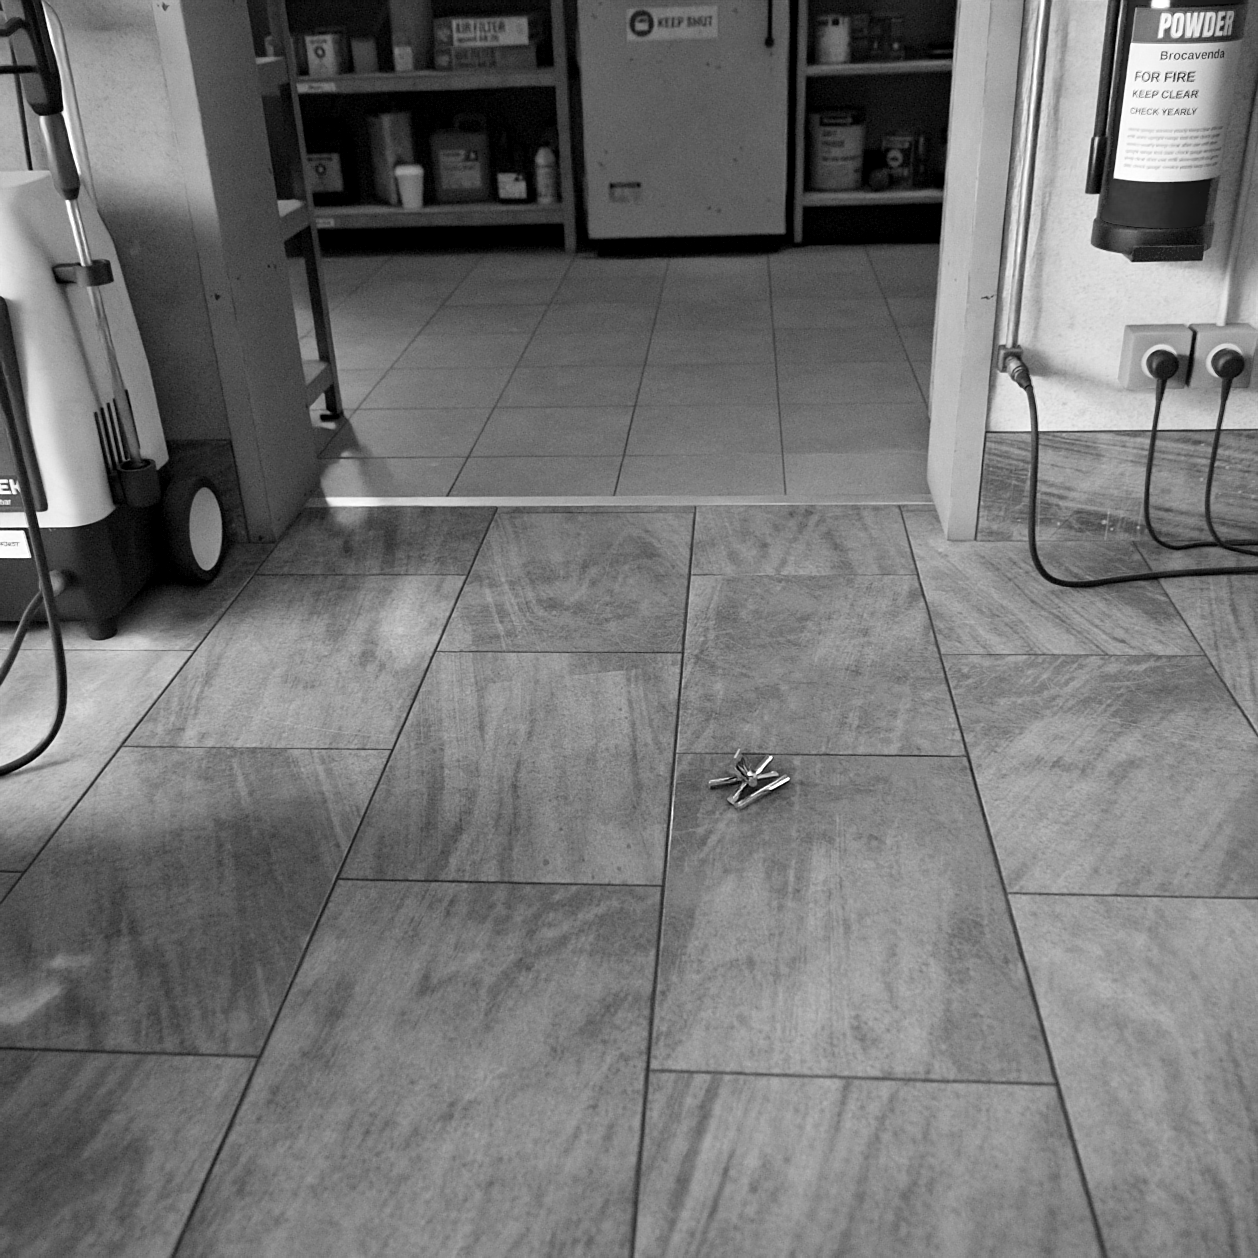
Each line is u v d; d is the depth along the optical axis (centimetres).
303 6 426.3
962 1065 112.4
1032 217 185.9
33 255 167.1
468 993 122.5
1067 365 195.1
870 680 170.9
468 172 422.9
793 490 230.7
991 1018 117.1
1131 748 154.4
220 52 194.9
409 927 131.1
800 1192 101.6
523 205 417.0
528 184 415.6
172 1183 104.7
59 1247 99.8
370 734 163.9
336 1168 105.4
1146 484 194.6
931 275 370.7
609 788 151.3
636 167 391.7
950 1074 111.5
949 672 171.9
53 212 171.9
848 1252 96.8
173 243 197.8
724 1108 109.2
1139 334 187.3
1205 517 196.3
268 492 215.2
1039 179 183.5
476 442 260.4
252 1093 112.7
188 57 184.5
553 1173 104.1
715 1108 109.2
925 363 295.3
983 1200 100.3
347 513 229.3
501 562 208.4
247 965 127.0
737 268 388.3
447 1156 106.0
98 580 182.8
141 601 200.8
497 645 183.5
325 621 192.3
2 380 147.0
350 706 170.2
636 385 289.2
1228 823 140.9
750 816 145.4
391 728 165.0
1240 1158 102.8
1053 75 177.3
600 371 299.8
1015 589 192.7
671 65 377.9
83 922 133.8
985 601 189.7
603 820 145.8
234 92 200.3
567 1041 116.6
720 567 203.5
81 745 164.2
